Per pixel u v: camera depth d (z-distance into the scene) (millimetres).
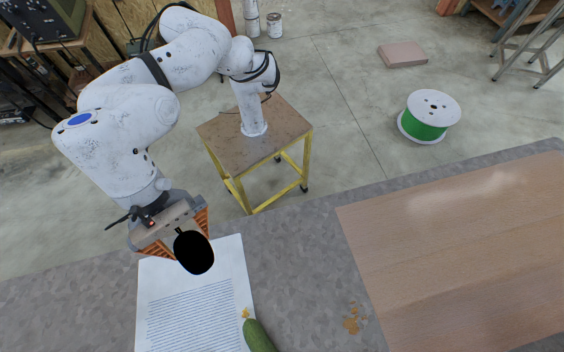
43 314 636
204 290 663
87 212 1681
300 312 638
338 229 749
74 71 2159
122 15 2057
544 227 754
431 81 2362
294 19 2913
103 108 309
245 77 800
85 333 615
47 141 1988
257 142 1121
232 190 1541
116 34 2160
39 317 633
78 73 2108
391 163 1888
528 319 633
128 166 318
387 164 1883
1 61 1827
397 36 2739
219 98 2239
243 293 659
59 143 273
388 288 666
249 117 1042
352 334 613
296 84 2335
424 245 724
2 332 618
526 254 713
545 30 2723
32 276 682
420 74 2414
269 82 862
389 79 2375
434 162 1893
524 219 766
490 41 2683
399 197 803
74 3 1693
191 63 434
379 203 792
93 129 278
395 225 755
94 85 358
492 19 2617
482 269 692
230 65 613
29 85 1989
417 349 599
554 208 786
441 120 1816
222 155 1084
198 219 485
